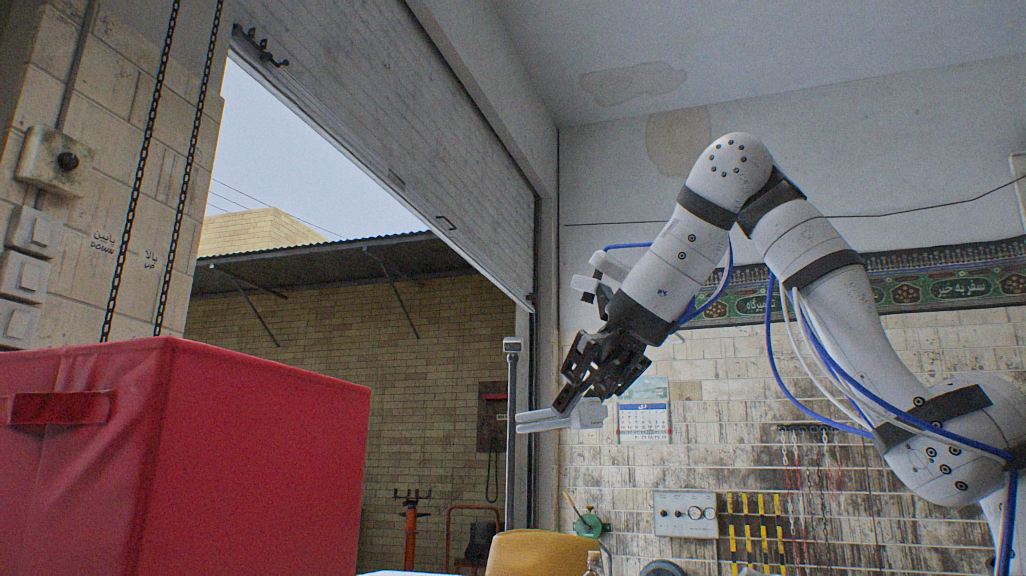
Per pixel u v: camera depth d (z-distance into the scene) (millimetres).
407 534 5428
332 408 685
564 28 4274
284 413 620
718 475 4235
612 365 718
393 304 6655
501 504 5686
